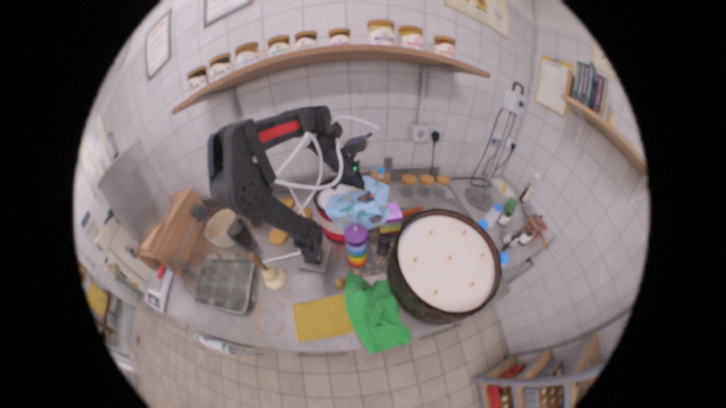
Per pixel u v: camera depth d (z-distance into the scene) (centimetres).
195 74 20.3
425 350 84.8
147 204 26.3
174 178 53.5
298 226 34.6
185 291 35.6
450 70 43.5
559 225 45.6
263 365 72.2
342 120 59.6
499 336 77.3
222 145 17.8
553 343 27.2
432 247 41.5
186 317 28.4
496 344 73.3
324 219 49.5
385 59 41.6
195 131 43.6
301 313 38.1
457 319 27.2
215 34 18.3
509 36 24.7
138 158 18.9
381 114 59.8
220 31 18.5
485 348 74.2
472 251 39.5
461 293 31.7
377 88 51.7
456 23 28.7
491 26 24.2
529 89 44.1
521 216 60.6
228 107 43.4
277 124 21.7
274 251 53.1
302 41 27.1
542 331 41.0
